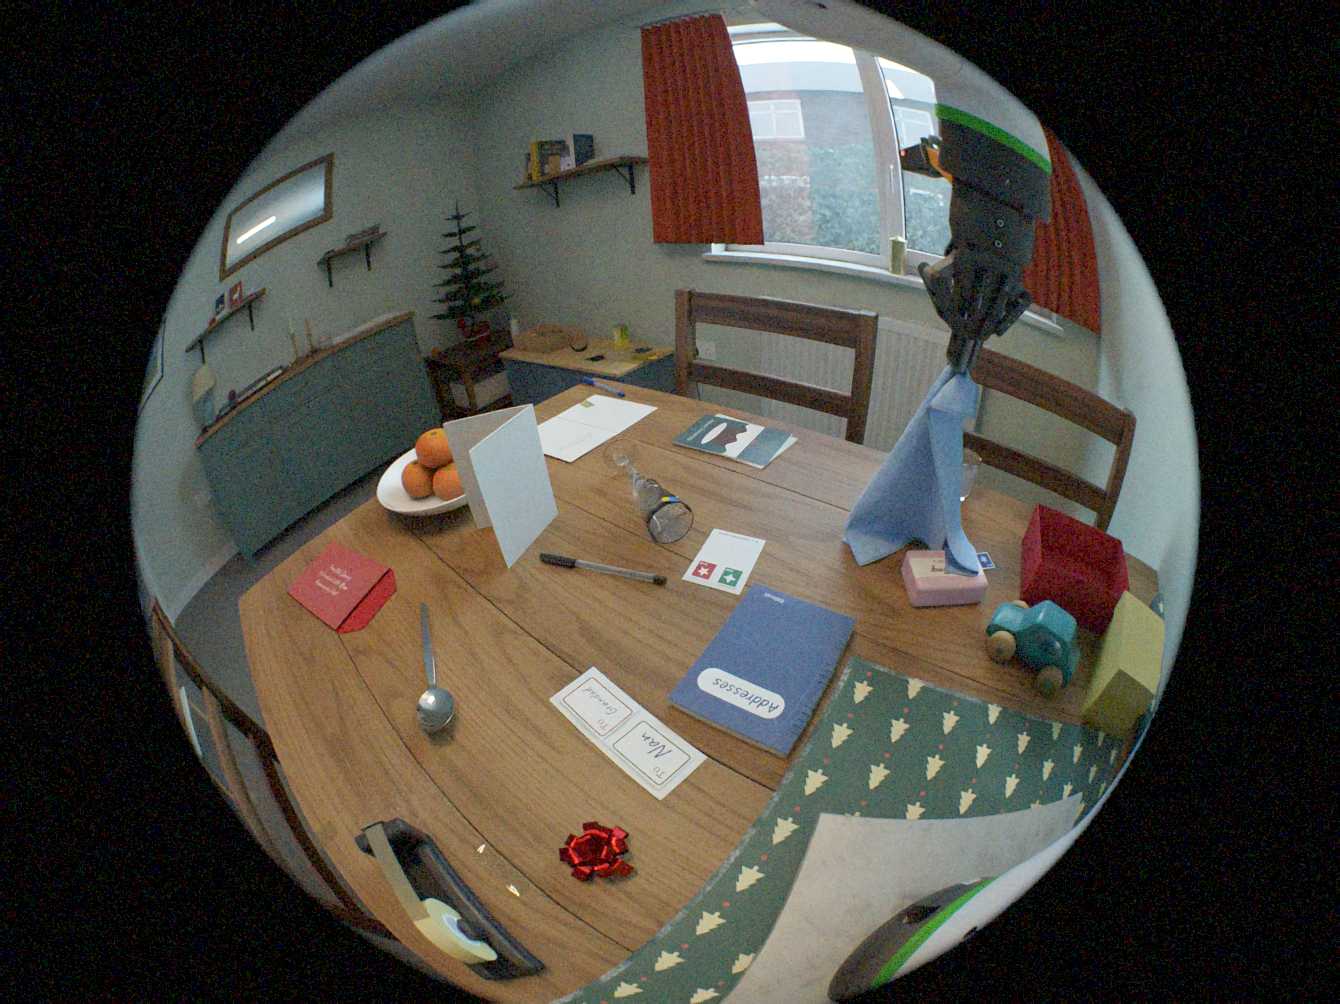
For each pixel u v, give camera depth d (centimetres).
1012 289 25.3
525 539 51.9
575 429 76.0
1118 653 20.3
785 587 44.6
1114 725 18.1
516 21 85.5
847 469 60.8
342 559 51.3
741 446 66.7
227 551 169.1
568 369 205.2
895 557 46.1
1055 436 115.9
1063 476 53.9
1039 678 27.8
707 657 37.3
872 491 44.2
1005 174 15.1
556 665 38.8
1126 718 16.4
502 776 29.5
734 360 195.8
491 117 190.7
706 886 21.7
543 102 166.9
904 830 21.5
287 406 162.3
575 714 34.4
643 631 41.6
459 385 254.4
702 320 89.4
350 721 32.0
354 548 54.2
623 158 150.4
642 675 37.6
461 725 33.3
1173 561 25.5
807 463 62.7
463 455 50.3
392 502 57.8
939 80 11.9
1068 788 17.3
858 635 38.6
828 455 64.1
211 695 28.1
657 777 29.4
